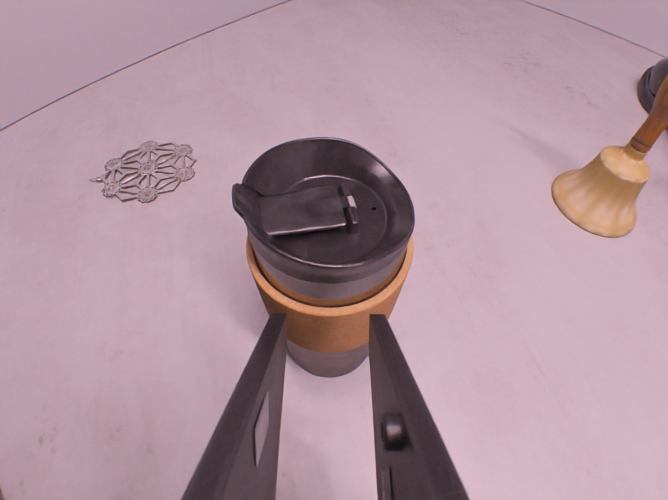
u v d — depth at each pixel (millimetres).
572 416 209
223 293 260
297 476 192
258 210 131
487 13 579
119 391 217
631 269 273
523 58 482
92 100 414
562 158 353
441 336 242
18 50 354
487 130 378
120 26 425
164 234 292
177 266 274
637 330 242
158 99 411
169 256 279
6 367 223
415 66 458
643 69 486
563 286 264
